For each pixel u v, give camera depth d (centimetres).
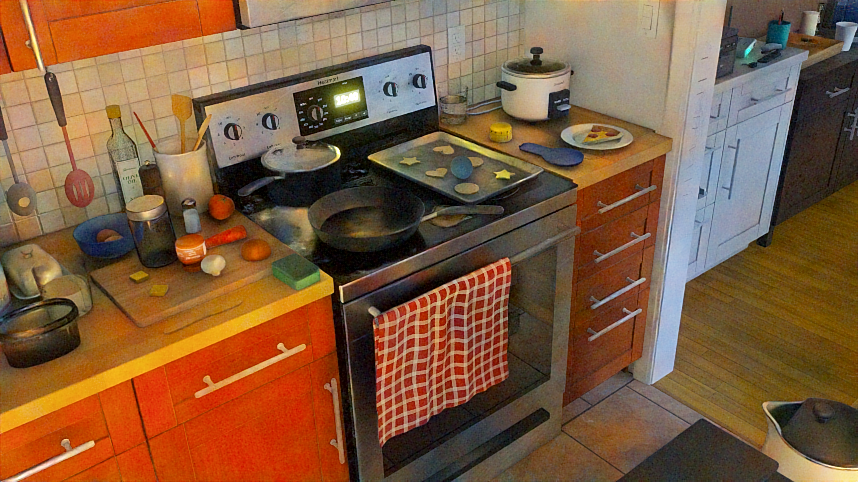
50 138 187.3
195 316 161.0
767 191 339.0
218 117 205.4
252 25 166.2
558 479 243.2
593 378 261.4
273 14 168.3
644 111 245.7
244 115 209.7
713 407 270.0
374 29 234.2
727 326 311.0
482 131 247.8
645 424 263.6
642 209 243.9
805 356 293.2
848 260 352.4
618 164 225.1
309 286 169.9
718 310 320.9
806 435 94.7
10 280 173.8
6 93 178.0
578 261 232.1
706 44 227.4
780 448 96.4
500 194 208.5
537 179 216.1
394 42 240.4
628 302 258.4
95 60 187.7
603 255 232.9
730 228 331.3
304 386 180.7
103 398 149.2
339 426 186.5
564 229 210.8
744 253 360.3
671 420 265.0
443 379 195.8
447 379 197.3
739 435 257.7
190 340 155.2
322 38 223.8
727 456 77.5
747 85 297.5
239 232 183.9
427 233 190.5
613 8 242.4
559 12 259.6
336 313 179.8
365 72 229.9
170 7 159.5
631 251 248.5
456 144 239.2
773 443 98.0
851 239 369.0
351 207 202.5
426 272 187.1
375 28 234.3
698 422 81.8
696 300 327.7
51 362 148.8
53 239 192.2
